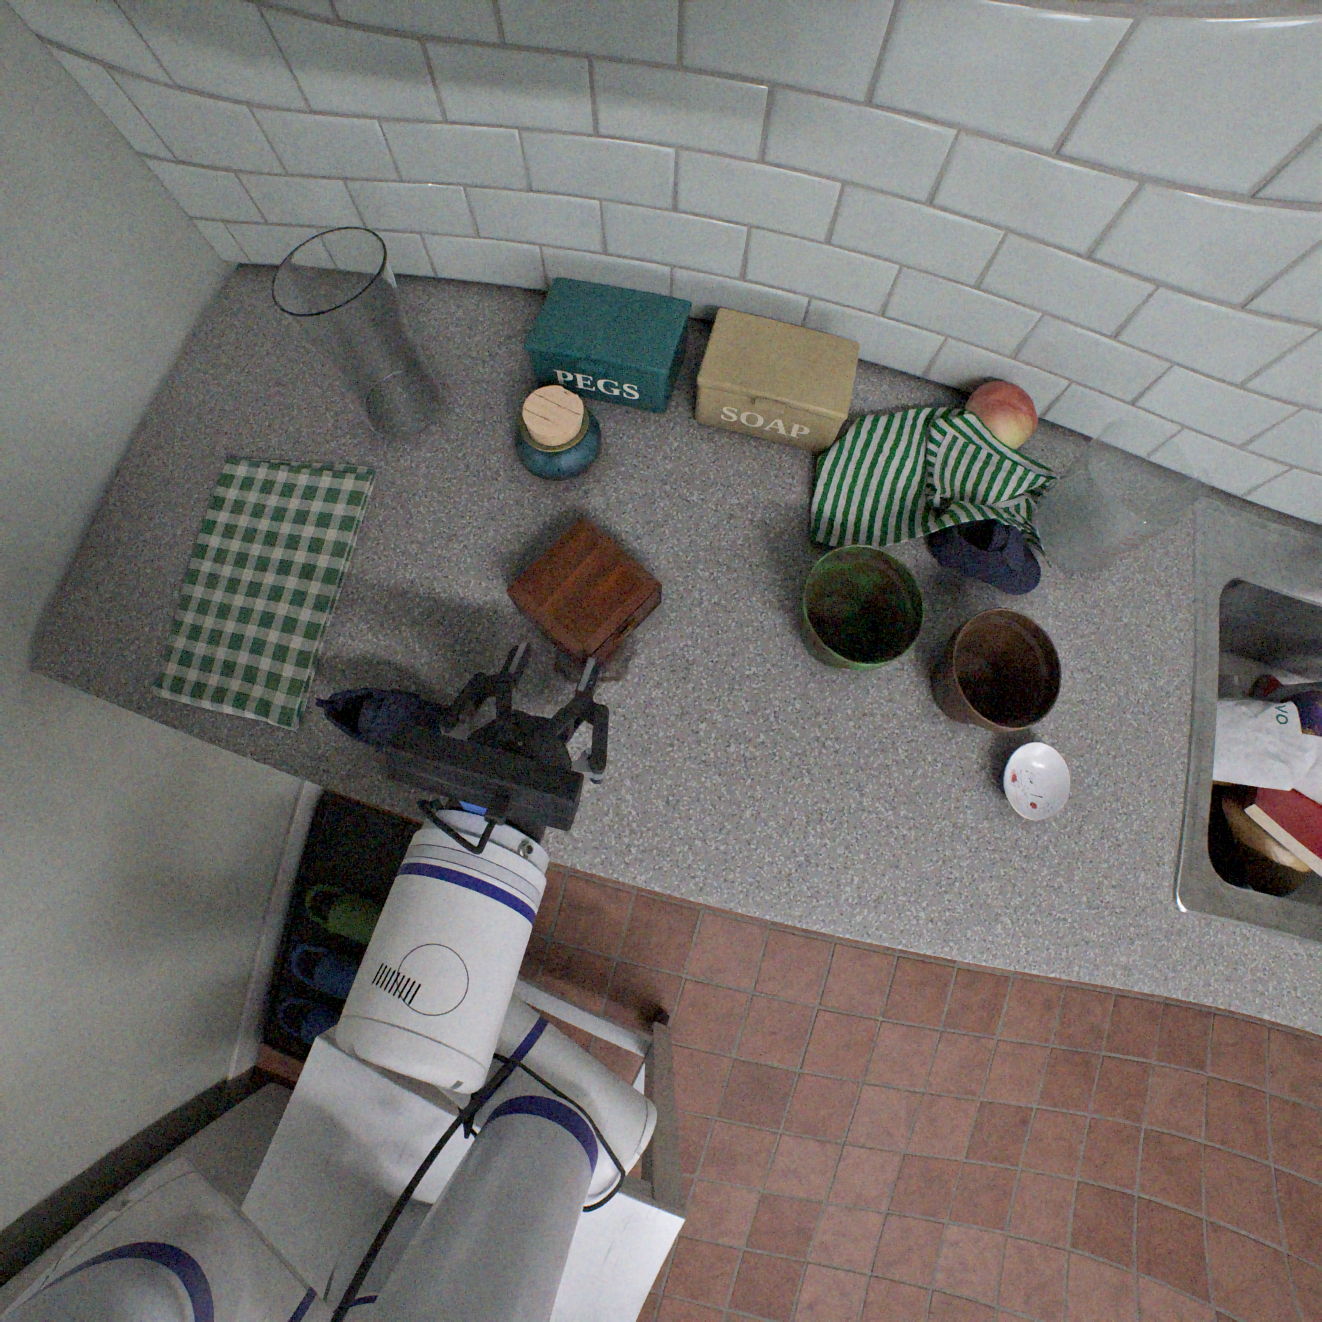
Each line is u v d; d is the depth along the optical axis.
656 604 0.634
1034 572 0.633
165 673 0.622
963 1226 1.268
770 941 1.431
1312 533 0.681
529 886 0.426
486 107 0.488
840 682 0.633
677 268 0.652
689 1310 1.227
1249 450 0.610
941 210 0.488
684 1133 1.329
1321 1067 1.343
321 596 0.644
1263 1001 0.557
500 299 0.737
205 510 0.675
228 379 0.717
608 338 0.629
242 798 1.182
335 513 0.666
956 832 0.601
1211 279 0.455
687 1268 1.250
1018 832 0.600
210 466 0.688
